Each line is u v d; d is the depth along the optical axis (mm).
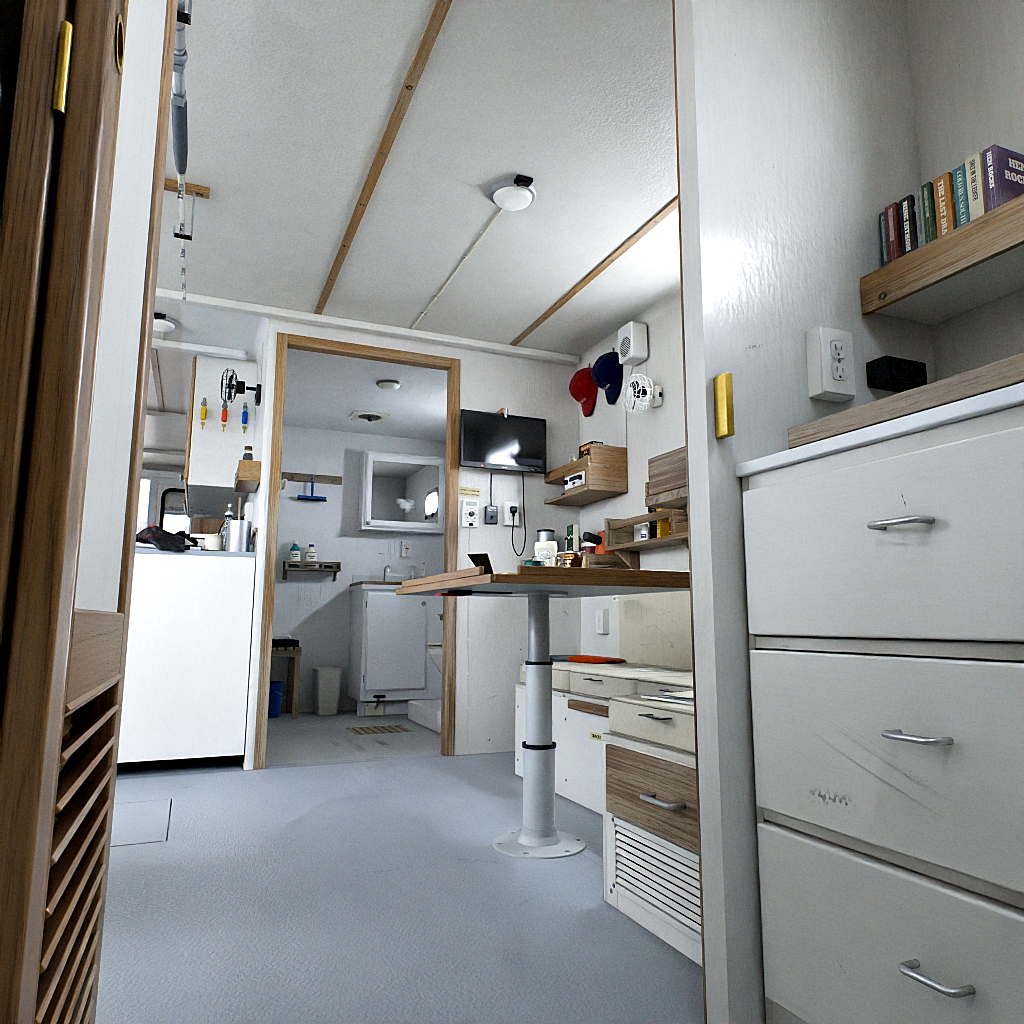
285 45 1824
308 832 2197
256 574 3246
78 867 647
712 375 1193
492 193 2418
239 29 1776
